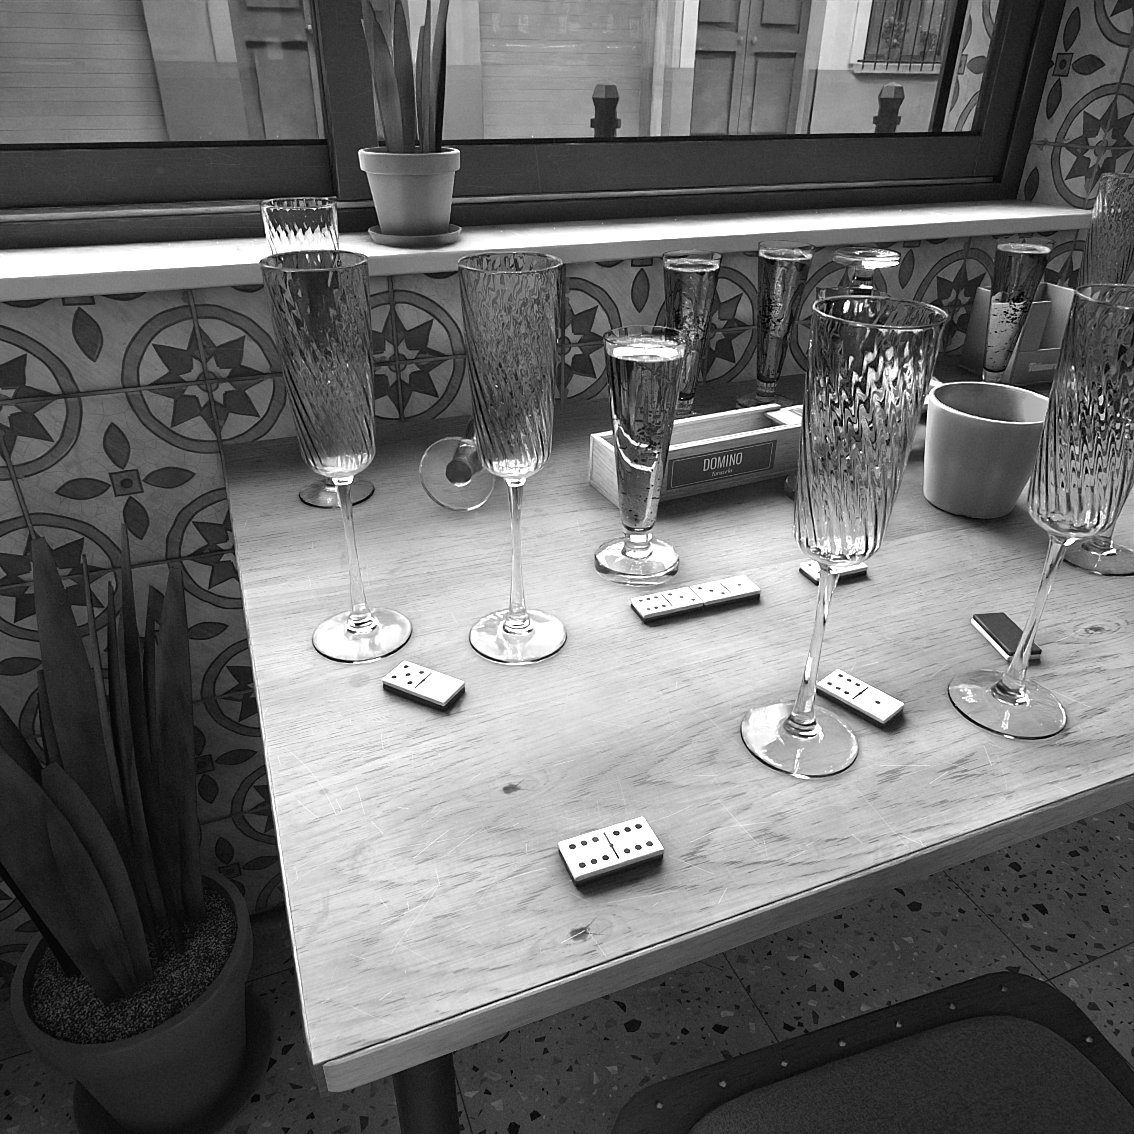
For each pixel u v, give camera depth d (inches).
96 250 34.78
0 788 28.16
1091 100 47.16
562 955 15.18
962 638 23.83
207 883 41.70
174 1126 39.71
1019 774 19.22
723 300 42.84
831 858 17.11
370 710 20.90
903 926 50.10
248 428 37.16
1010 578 26.69
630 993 46.29
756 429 34.58
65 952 36.47
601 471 31.30
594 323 40.85
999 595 25.81
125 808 33.00
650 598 24.86
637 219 43.50
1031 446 28.33
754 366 45.37
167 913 37.29
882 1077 24.49
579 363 41.53
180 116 237.97
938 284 47.34
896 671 22.48
